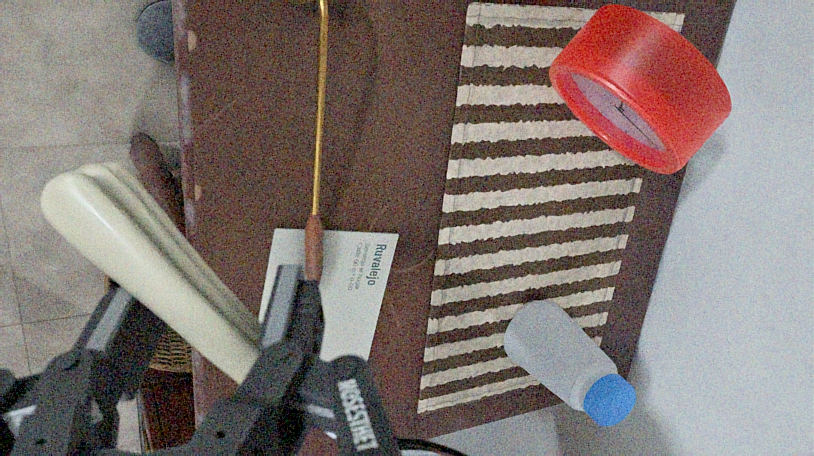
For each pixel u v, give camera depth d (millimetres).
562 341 535
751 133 553
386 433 158
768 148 541
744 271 573
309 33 397
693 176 609
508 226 526
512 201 517
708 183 596
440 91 452
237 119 400
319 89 376
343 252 470
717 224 592
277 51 393
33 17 966
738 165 567
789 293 539
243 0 373
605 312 624
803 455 544
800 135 517
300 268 217
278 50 393
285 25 389
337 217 458
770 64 532
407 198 477
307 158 430
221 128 398
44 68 998
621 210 575
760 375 571
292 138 420
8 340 1144
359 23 408
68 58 1006
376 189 462
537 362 542
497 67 460
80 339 198
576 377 512
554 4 463
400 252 494
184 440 1081
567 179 532
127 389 199
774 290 550
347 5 400
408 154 462
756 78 544
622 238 591
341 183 448
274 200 432
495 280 544
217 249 429
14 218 1067
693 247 618
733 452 604
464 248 516
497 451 968
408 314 523
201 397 472
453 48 443
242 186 419
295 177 432
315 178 413
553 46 473
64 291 1150
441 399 576
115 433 190
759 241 557
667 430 671
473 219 507
